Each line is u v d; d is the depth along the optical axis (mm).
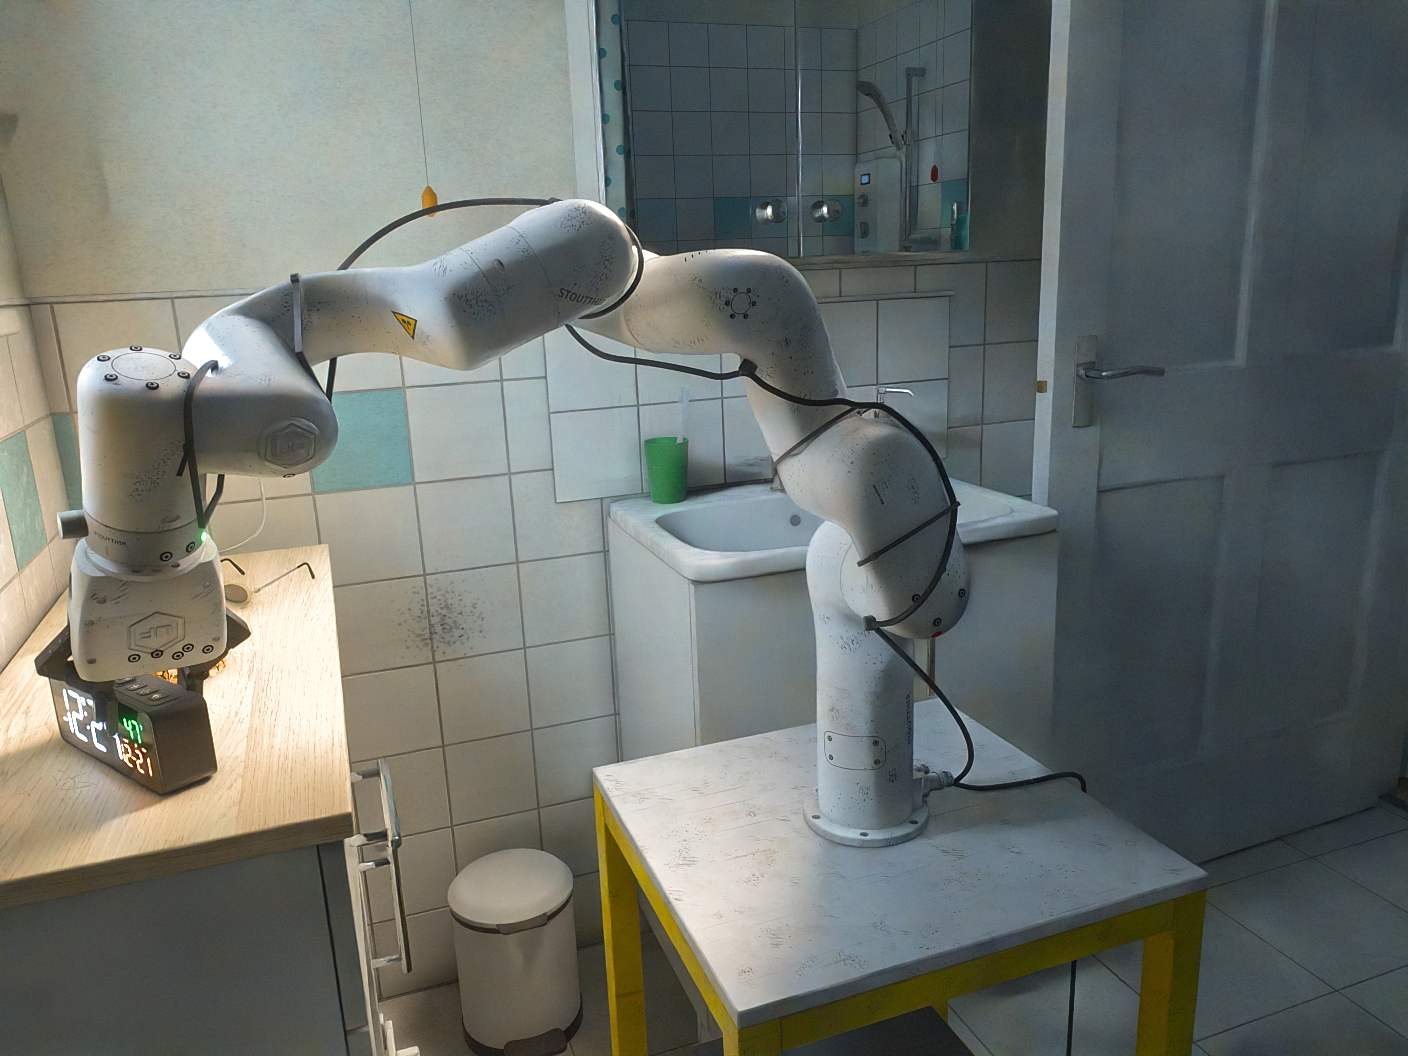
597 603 1784
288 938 774
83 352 1438
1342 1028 1657
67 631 742
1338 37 1776
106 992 736
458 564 1685
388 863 1199
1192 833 2073
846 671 978
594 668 1809
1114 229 1695
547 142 1593
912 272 1853
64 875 703
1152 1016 979
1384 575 2125
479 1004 1641
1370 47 1808
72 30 1358
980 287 1907
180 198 1442
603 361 1690
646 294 864
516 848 1833
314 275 762
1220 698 2019
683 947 915
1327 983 1758
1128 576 1862
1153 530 1861
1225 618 1975
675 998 1786
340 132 1492
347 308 776
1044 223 1670
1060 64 1593
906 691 991
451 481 1653
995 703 1588
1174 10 1638
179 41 1401
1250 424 1890
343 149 1498
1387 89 1844
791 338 850
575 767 1838
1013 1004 1739
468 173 1564
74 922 718
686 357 1737
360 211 1524
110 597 716
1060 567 1792
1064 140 1608
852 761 998
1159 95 1662
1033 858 971
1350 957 1819
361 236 1532
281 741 884
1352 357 1953
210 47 1415
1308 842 2171
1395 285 1967
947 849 992
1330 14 1762
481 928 1595
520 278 752
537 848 1848
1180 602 1926
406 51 1499
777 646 1433
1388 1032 1644
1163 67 1653
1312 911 1948
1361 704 2187
